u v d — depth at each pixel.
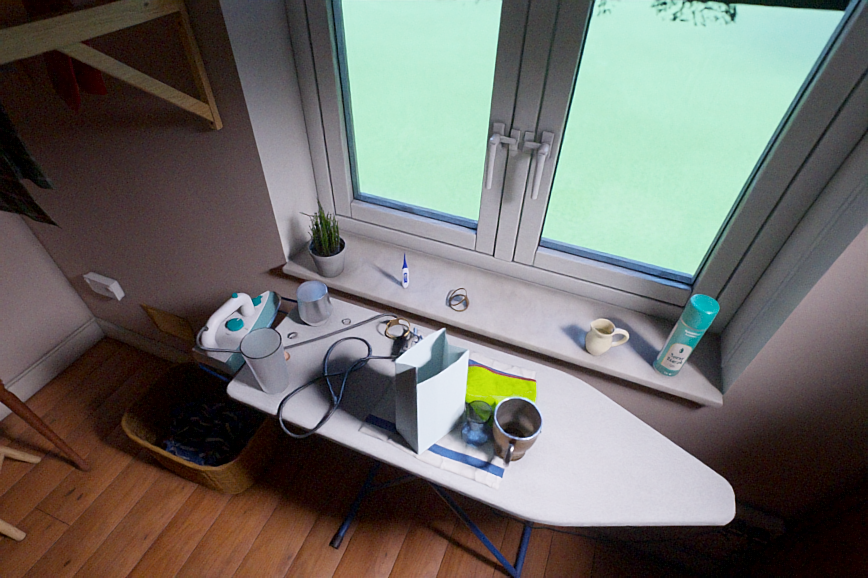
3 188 0.937
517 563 1.634
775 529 1.285
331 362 1.166
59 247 1.927
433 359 0.968
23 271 1.941
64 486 1.823
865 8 0.741
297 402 1.084
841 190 0.854
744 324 1.093
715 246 1.098
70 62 0.898
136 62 1.110
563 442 1.023
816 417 1.030
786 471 1.173
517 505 0.926
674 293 1.197
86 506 1.770
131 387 2.144
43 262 2.002
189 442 1.832
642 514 0.917
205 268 1.599
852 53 0.778
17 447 1.935
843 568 1.075
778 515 1.296
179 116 1.172
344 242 1.329
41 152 1.515
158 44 1.050
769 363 0.985
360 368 1.155
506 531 1.729
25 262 1.938
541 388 1.122
